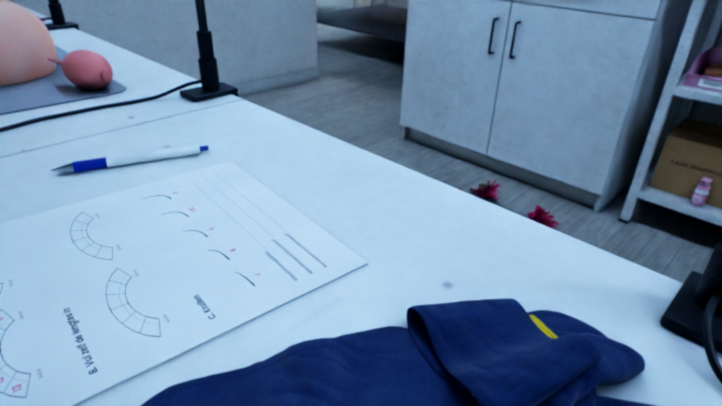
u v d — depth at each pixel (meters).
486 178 2.123
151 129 0.552
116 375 0.254
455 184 2.066
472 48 2.008
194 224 0.381
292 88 3.183
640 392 0.256
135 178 0.448
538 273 0.341
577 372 0.232
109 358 0.263
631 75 1.627
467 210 0.414
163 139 0.528
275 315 0.298
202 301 0.304
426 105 2.276
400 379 0.249
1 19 0.644
